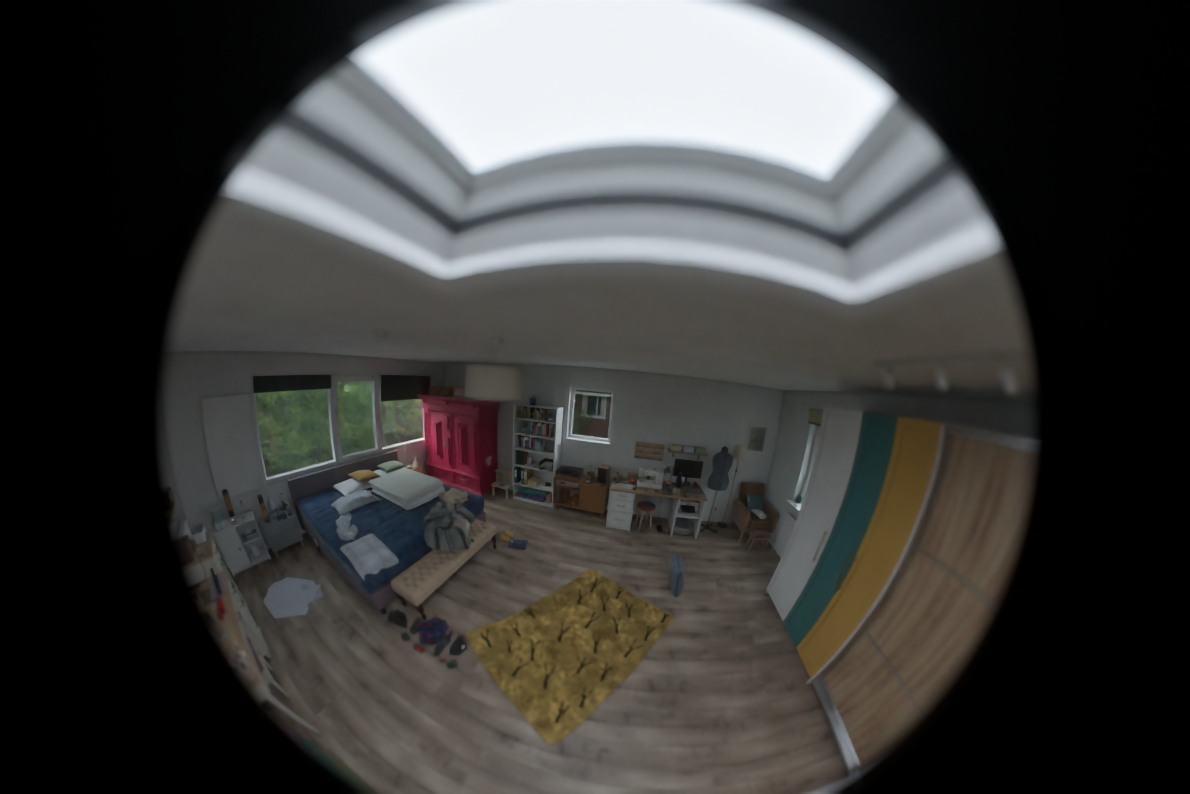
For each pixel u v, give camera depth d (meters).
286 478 1.502
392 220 0.338
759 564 2.643
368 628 1.073
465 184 0.491
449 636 1.355
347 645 0.800
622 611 2.019
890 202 0.149
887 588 0.641
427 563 1.835
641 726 0.828
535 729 0.758
